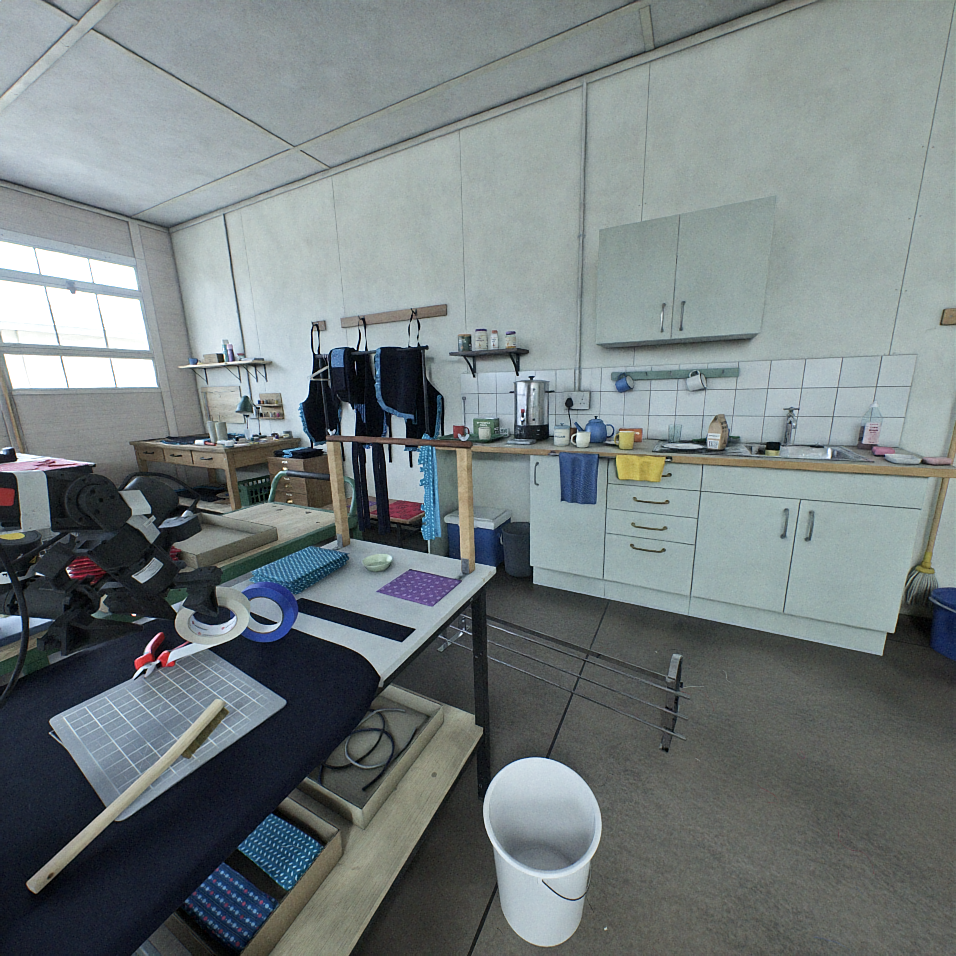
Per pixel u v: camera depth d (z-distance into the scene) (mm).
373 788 1013
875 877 1042
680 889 1028
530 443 2493
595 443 2478
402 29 2012
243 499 3762
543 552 2482
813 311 2105
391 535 3559
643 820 1192
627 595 2362
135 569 523
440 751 1116
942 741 1423
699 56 2102
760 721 1526
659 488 2098
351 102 2514
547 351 2778
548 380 2808
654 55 2169
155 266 4274
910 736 1446
